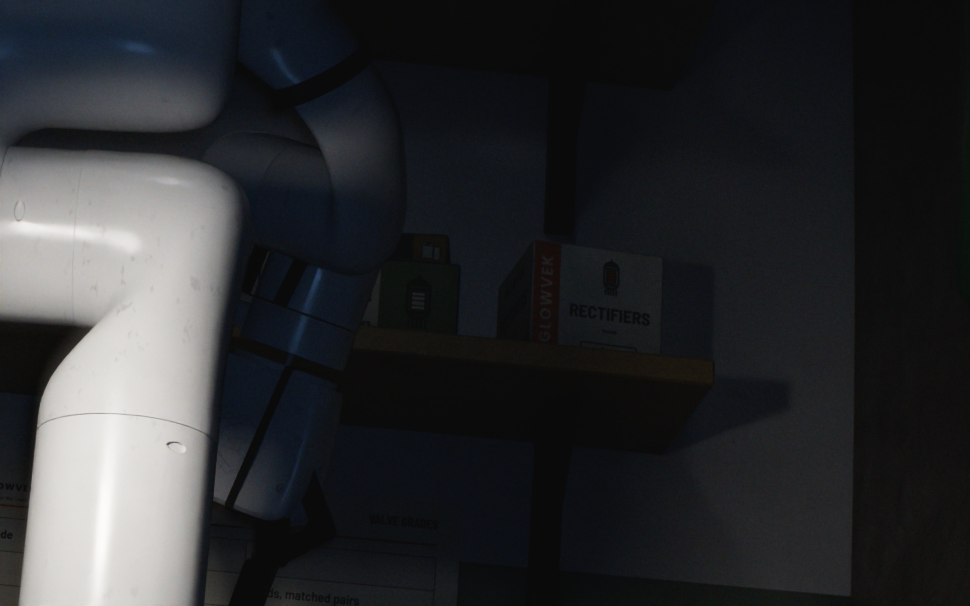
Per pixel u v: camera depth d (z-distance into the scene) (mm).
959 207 483
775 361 2380
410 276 2226
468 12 2344
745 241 2412
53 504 1428
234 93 2452
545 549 2303
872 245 2346
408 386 2245
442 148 2437
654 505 2344
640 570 2328
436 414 2308
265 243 1837
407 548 2332
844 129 2443
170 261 1448
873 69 2382
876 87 2368
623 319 2225
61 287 1471
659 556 2332
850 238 2413
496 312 2394
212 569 2327
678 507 2344
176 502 1422
